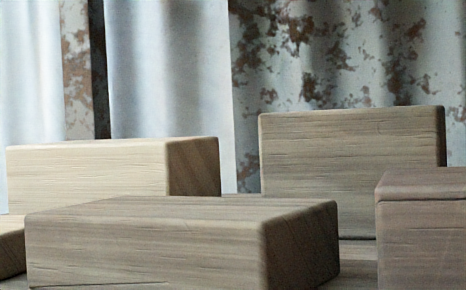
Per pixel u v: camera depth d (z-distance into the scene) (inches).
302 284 11.81
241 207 12.48
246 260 10.90
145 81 32.84
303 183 16.80
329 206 12.77
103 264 12.26
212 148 20.22
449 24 27.22
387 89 28.07
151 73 32.49
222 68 30.89
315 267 12.23
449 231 10.49
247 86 30.46
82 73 29.72
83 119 29.81
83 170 19.30
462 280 10.48
